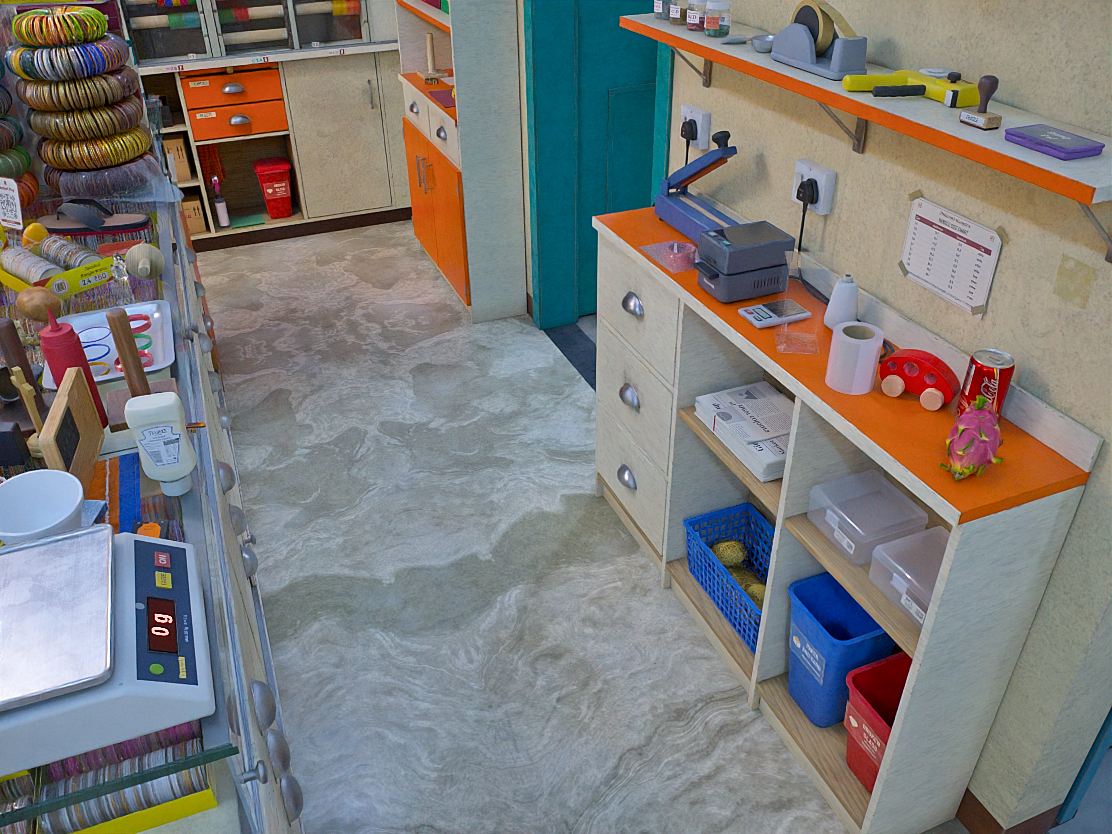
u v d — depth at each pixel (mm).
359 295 4027
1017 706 1630
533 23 3069
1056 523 1406
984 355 1438
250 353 3595
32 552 1011
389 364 3501
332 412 3218
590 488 2823
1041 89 1307
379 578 2499
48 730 854
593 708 2117
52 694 842
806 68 1555
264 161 4490
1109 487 1349
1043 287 1382
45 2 2308
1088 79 1235
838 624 1999
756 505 2349
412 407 3237
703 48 1762
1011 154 1158
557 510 2735
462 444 3037
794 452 1695
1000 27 1349
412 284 4115
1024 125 1269
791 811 1885
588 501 2769
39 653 884
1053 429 1405
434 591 2453
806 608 1828
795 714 1973
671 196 2226
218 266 4329
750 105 1999
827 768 1858
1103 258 1275
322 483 2868
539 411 3201
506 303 3781
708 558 2213
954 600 1408
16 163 2185
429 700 2145
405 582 2484
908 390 1540
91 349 1618
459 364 3492
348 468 2933
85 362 1343
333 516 2729
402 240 4560
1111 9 1181
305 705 2137
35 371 1528
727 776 1958
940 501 1320
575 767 1984
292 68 4175
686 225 2136
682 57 2079
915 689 1509
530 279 3719
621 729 2066
